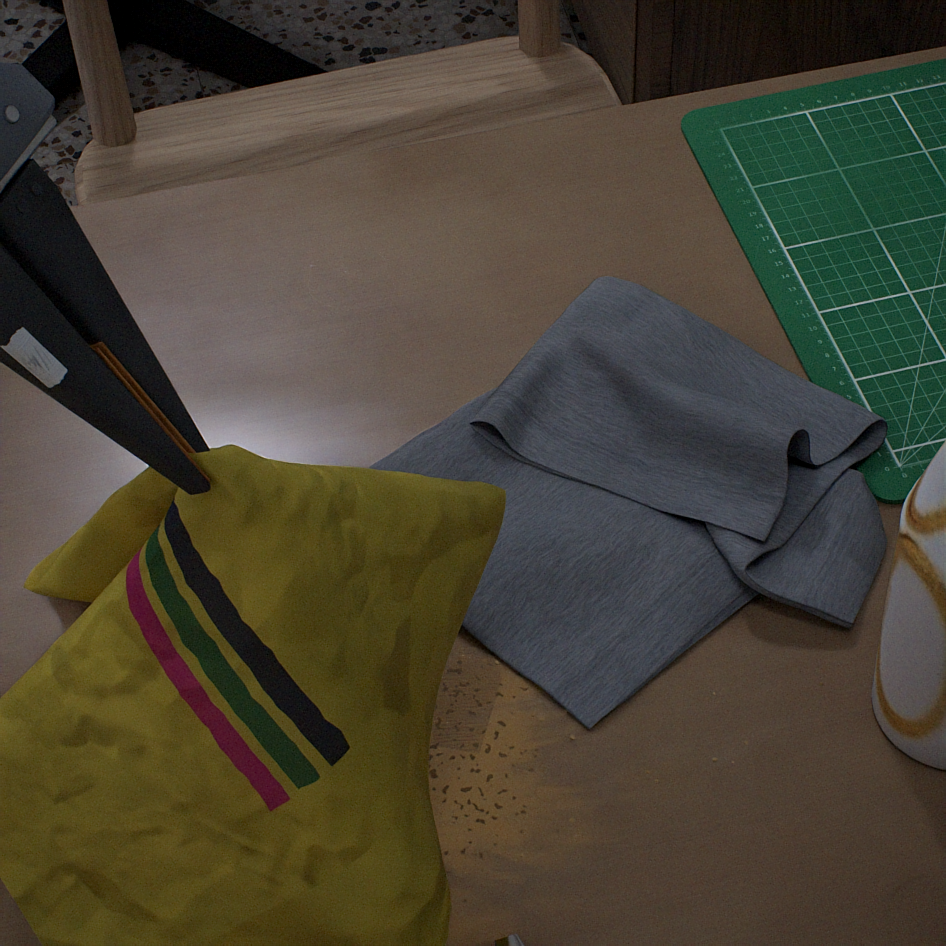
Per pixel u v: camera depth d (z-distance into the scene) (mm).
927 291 1239
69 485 1173
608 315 1205
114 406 789
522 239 1279
